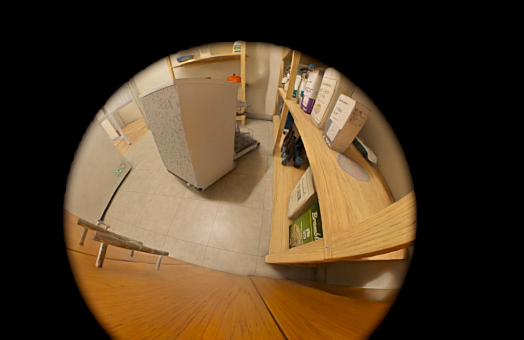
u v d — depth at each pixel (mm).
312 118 312
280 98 1013
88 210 537
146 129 1527
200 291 151
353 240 96
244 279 365
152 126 452
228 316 93
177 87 219
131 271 122
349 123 153
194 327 62
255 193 773
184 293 125
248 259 593
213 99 358
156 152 1068
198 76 822
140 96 285
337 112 173
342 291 226
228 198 758
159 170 917
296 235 446
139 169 958
